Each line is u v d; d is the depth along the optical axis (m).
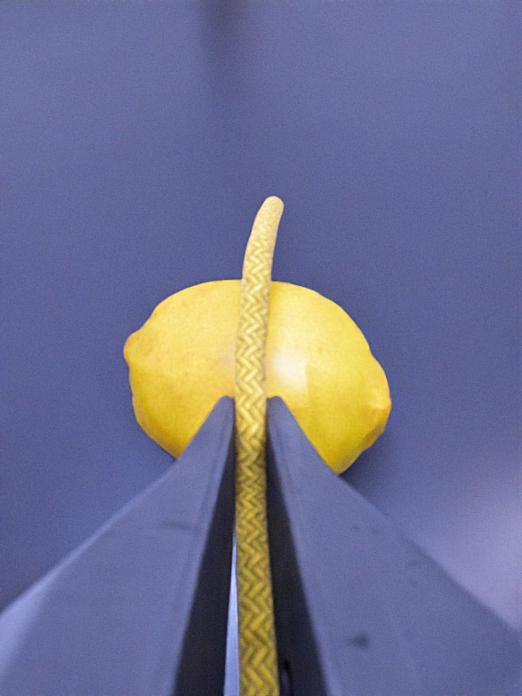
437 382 0.156
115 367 0.169
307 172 0.233
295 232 0.206
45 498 0.141
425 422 0.147
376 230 0.204
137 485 0.141
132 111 0.285
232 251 0.202
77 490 0.142
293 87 0.289
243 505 0.086
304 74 0.299
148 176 0.241
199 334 0.109
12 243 0.216
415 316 0.173
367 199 0.217
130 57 0.336
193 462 0.066
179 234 0.211
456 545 0.125
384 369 0.160
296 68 0.305
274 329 0.106
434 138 0.244
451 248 0.194
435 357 0.162
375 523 0.054
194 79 0.306
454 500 0.132
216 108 0.280
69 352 0.174
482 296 0.177
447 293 0.179
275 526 0.071
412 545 0.050
